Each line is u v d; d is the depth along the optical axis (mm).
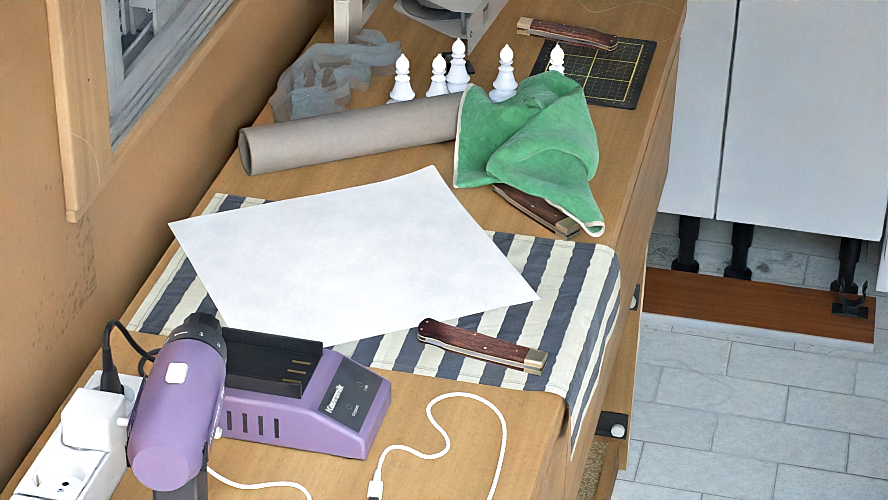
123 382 1648
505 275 1879
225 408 1630
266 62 2257
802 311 3182
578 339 1787
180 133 1993
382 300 1837
